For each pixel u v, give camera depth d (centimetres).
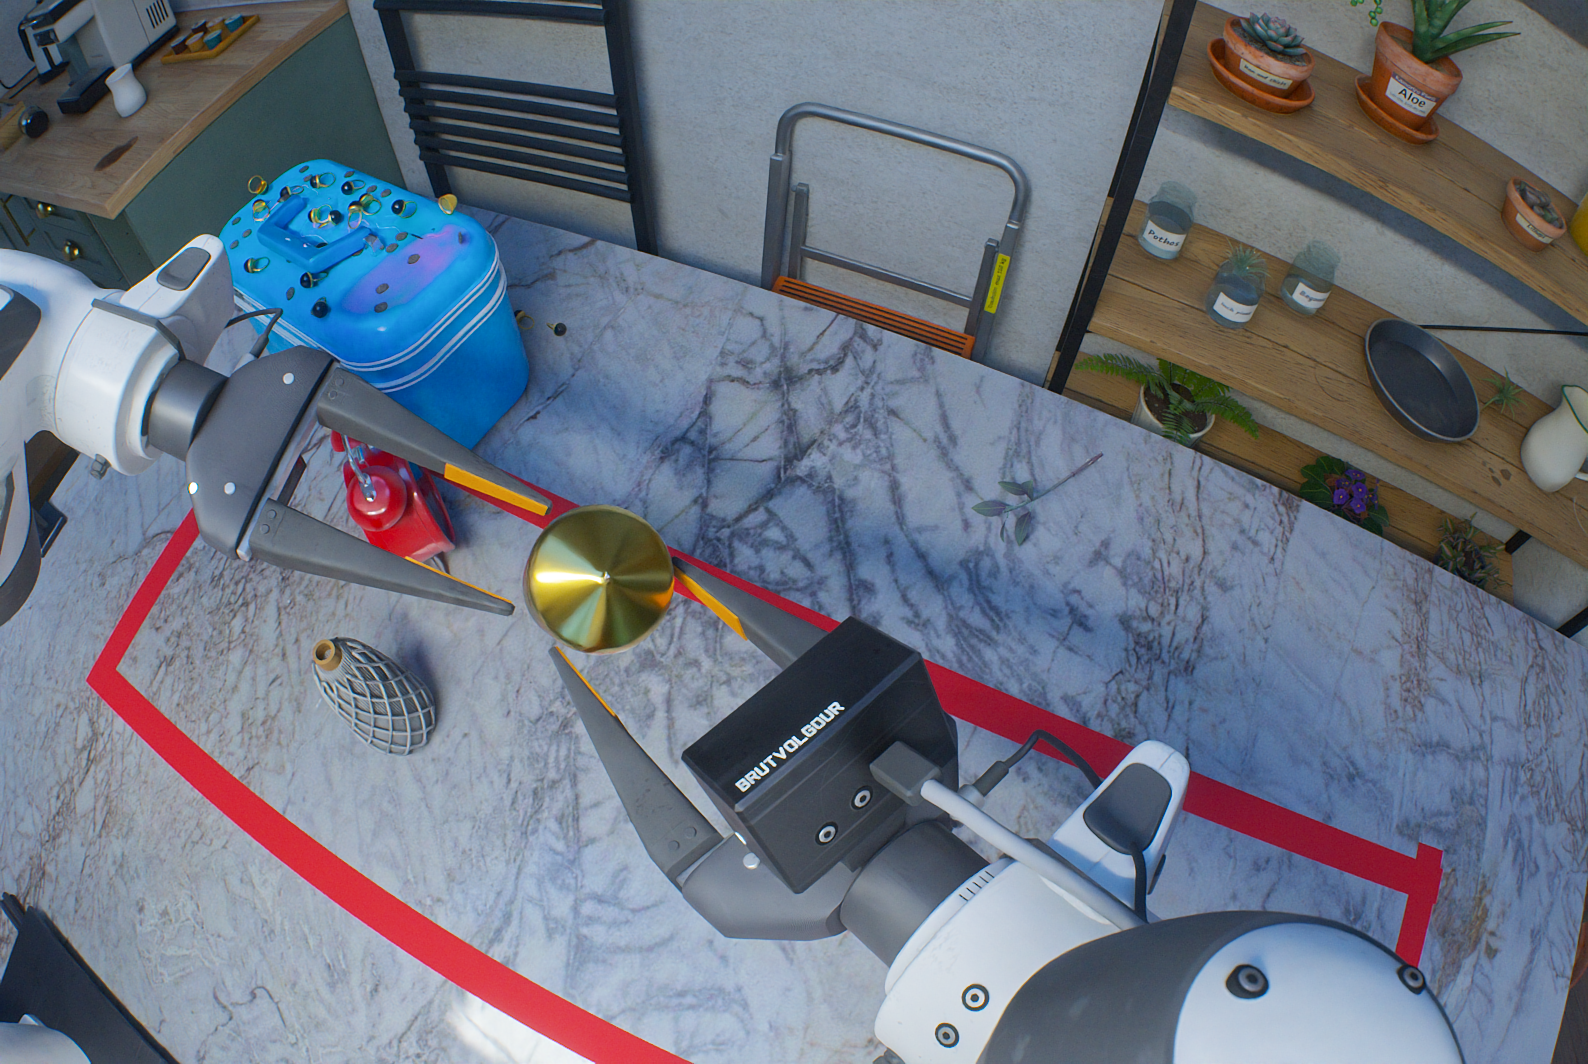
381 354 66.9
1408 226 93.2
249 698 70.9
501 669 73.4
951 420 86.9
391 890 63.2
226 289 39.7
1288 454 132.1
